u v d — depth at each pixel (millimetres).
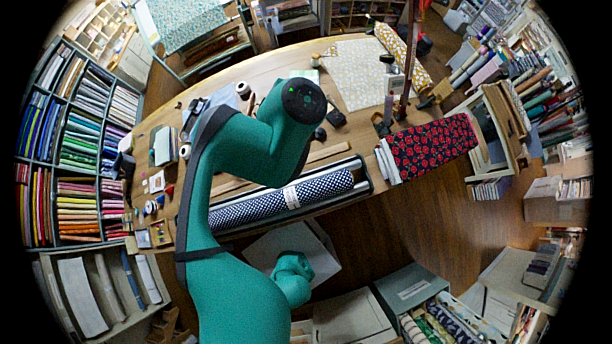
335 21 1807
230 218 604
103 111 1151
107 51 1092
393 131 740
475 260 1280
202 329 97
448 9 1647
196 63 1697
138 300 1013
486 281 1042
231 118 201
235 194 742
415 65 656
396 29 1653
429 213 1466
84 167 836
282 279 460
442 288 805
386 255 1440
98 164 1049
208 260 126
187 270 114
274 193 630
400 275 1286
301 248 783
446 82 1292
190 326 1382
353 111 768
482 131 1414
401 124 743
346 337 768
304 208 658
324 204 665
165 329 1020
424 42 1516
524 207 1227
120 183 1421
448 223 1422
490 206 1373
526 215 1164
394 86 507
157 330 994
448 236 1396
